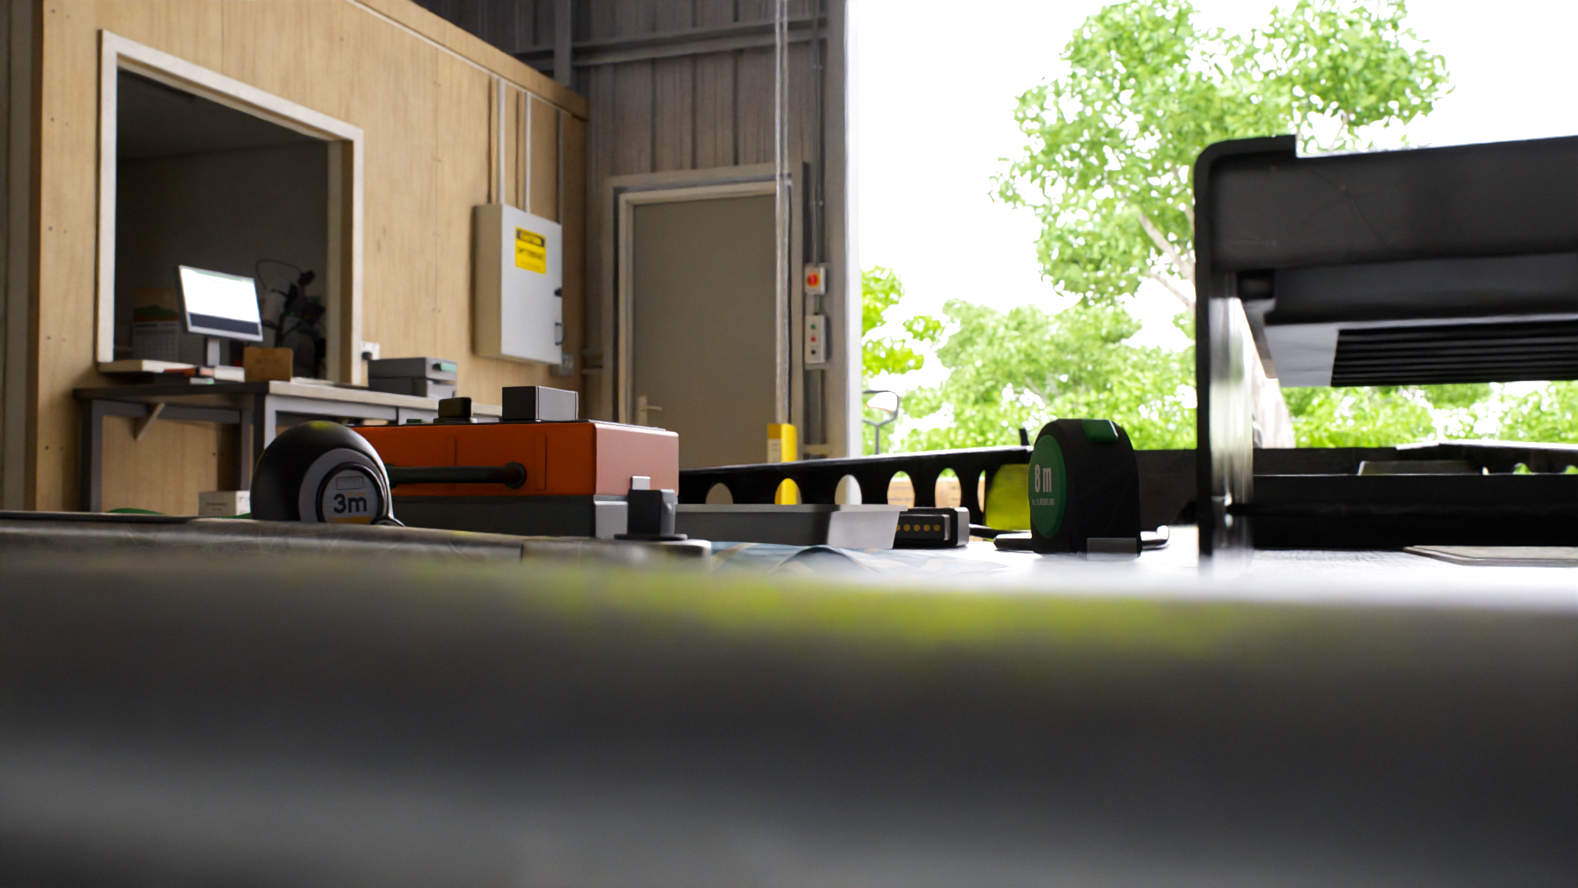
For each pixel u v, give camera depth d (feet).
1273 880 0.229
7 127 13.163
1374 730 0.237
